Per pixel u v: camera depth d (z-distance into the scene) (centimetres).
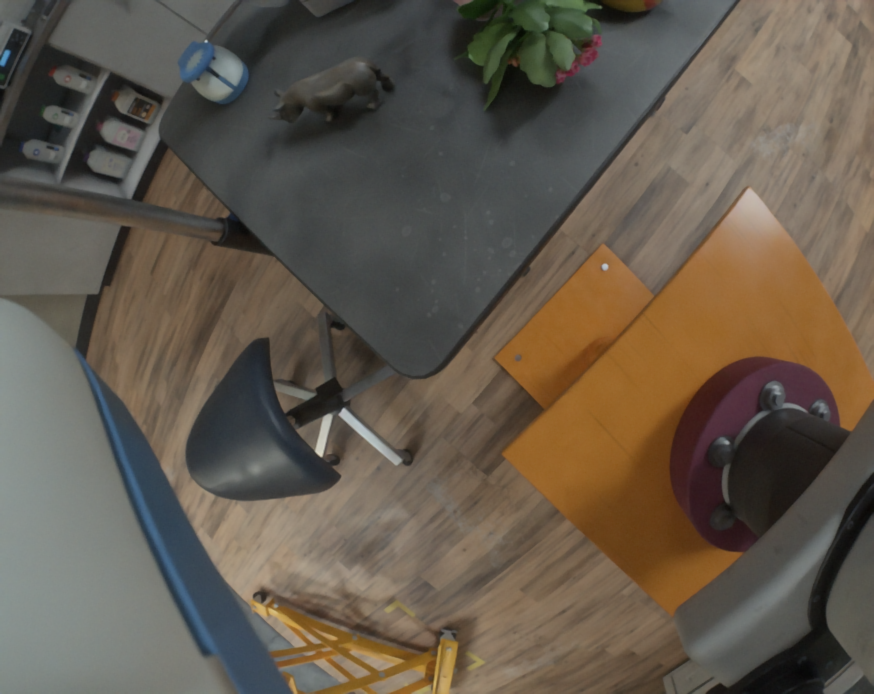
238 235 37.8
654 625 102.6
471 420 111.3
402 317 33.3
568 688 112.6
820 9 58.8
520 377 105.5
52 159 82.8
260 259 123.9
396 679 131.2
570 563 108.1
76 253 116.0
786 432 18.1
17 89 46.1
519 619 114.2
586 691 110.9
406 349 33.5
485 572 115.2
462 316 32.0
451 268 31.9
